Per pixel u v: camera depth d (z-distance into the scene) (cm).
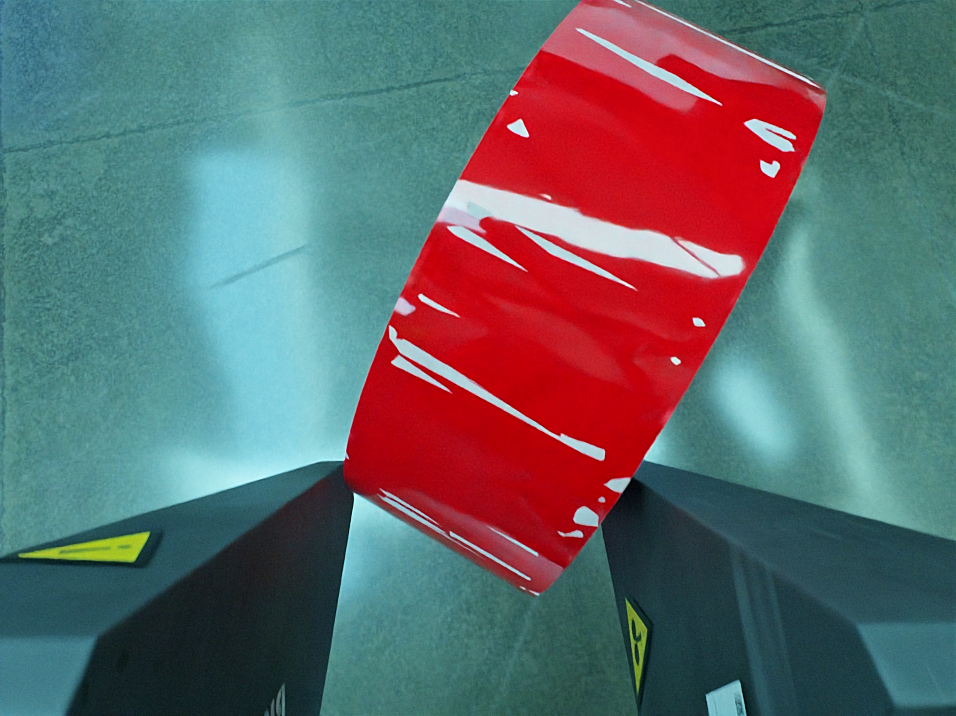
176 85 28.5
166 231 27.1
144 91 28.5
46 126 28.4
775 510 8.0
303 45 28.7
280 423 25.2
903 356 24.7
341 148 27.6
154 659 5.2
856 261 25.6
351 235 26.7
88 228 27.3
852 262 25.6
